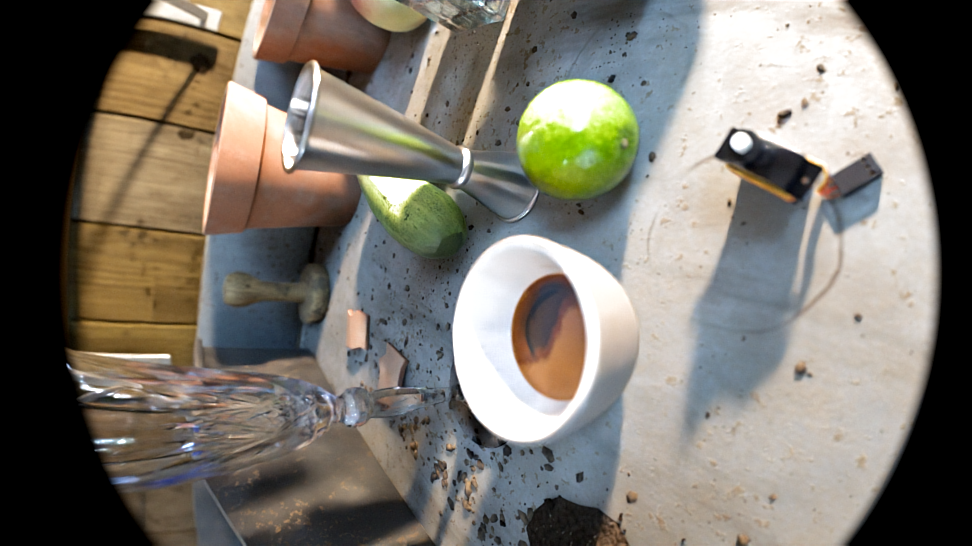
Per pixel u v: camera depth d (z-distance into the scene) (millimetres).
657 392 151
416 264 302
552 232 200
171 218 431
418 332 291
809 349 114
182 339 471
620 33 177
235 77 405
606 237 176
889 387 95
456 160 183
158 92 383
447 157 179
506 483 209
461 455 241
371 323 355
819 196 115
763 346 125
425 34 328
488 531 216
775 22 125
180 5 329
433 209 224
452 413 251
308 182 354
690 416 141
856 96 106
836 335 108
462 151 189
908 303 93
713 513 130
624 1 176
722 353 135
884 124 99
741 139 108
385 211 249
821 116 115
